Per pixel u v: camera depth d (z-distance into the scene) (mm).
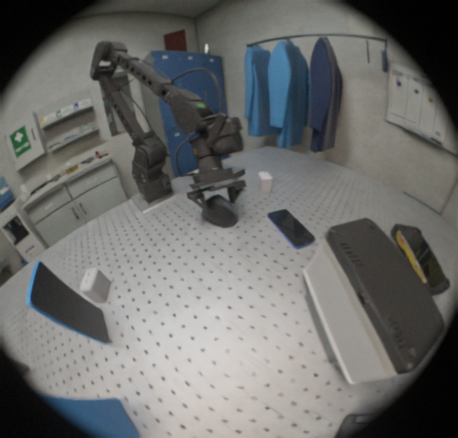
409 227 247
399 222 315
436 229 241
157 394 121
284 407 98
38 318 170
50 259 322
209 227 387
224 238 354
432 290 107
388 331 68
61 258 326
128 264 311
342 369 105
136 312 225
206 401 118
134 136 382
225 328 204
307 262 279
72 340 160
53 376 87
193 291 258
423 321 52
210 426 86
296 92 844
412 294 81
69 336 165
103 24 490
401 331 60
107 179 1220
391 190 473
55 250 354
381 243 148
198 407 110
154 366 160
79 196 1078
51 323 173
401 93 391
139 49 967
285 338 179
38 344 123
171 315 224
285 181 552
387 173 819
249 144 1824
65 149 1044
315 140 819
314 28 512
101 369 135
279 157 785
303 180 553
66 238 400
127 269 300
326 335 151
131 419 80
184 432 77
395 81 371
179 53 989
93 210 1228
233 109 1681
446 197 385
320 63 481
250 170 652
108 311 222
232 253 319
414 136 484
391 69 332
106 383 118
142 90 1285
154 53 855
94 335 151
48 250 355
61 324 104
